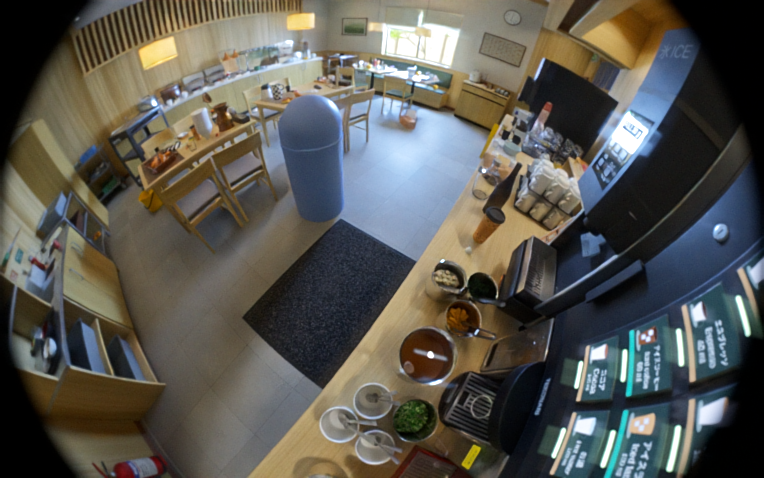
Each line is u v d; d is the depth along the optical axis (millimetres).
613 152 241
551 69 1025
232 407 937
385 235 1854
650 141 137
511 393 258
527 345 376
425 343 520
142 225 1629
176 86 1906
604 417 103
